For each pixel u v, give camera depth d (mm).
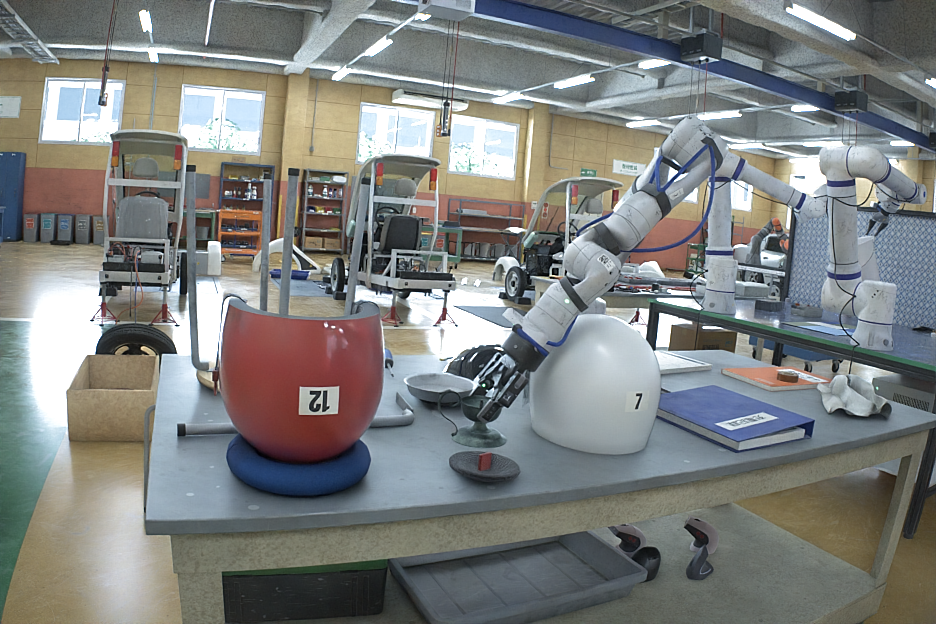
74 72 11931
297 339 812
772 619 1421
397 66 13314
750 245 14675
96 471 2411
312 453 858
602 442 1139
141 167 5756
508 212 16384
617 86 14165
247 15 11948
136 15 11080
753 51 9938
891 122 10649
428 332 6212
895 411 1534
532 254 8941
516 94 13887
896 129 10728
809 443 1256
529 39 11342
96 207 12540
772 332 3060
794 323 3225
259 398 818
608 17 11212
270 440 839
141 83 12566
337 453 893
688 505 1135
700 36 7915
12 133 11550
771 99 14048
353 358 847
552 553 1746
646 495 1088
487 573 1616
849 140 14223
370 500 883
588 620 1430
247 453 888
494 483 982
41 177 11959
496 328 6741
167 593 1696
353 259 1456
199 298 6945
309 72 13700
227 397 858
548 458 1106
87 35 10741
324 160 14398
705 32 7860
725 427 1259
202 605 810
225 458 966
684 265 18907
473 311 7733
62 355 4025
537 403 1217
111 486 2307
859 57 7956
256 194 13896
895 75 8354
